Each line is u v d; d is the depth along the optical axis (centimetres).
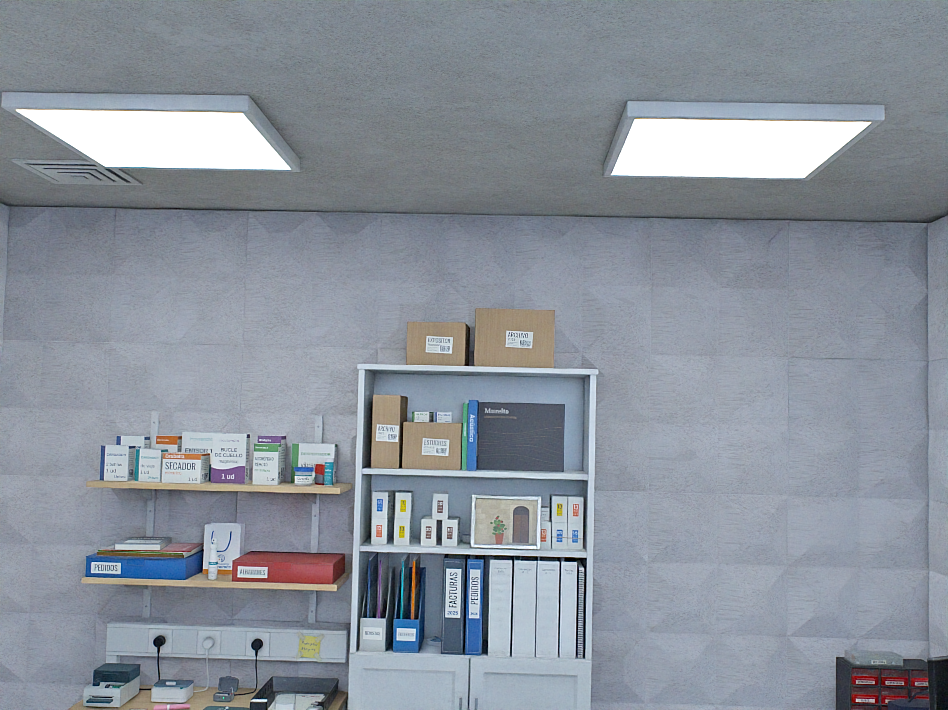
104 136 268.5
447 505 345.9
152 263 375.9
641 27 194.9
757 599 360.0
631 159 278.8
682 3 183.3
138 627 361.8
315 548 364.2
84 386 372.5
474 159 297.1
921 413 364.6
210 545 342.8
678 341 368.1
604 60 213.2
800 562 363.2
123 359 373.2
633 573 363.8
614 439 366.0
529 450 351.9
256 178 327.8
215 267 375.5
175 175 326.4
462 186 331.9
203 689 359.8
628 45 204.4
